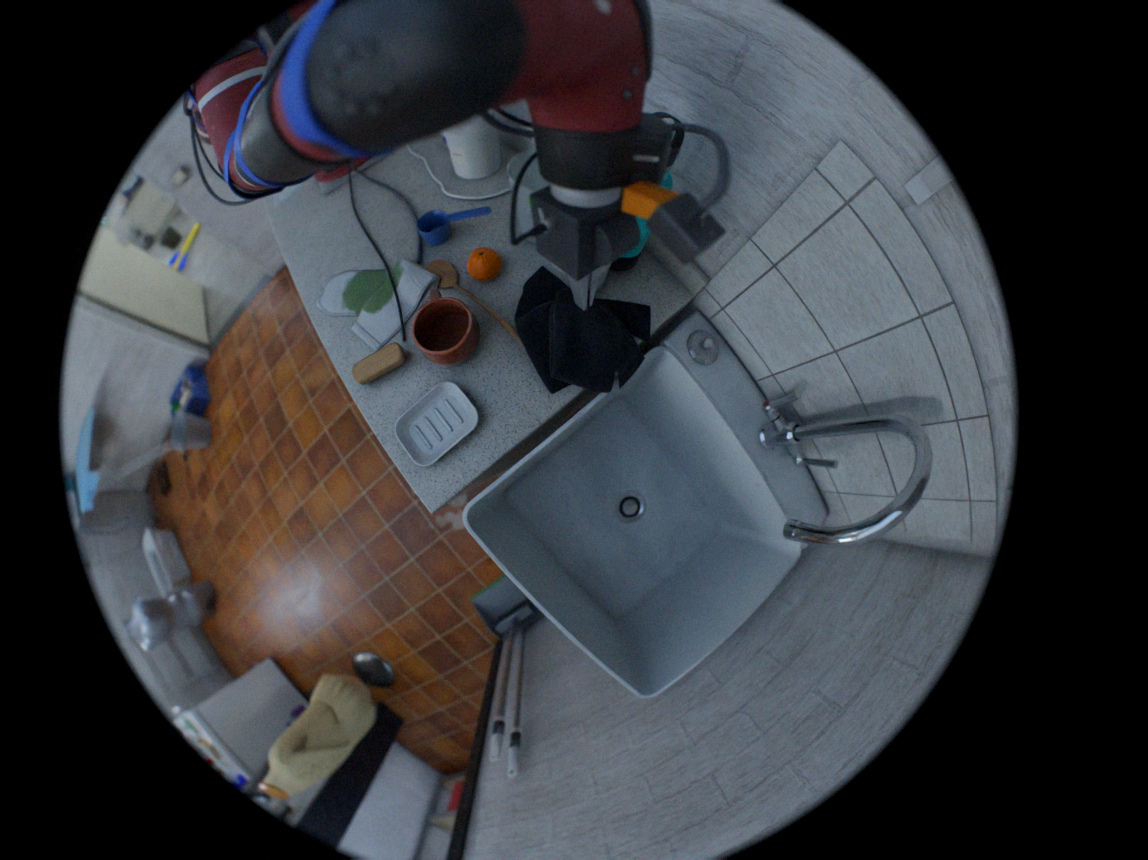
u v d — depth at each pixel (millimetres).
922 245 105
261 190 205
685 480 786
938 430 167
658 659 512
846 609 305
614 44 76
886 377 229
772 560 514
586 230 226
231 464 1329
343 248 503
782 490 478
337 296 483
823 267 241
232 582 1225
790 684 279
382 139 88
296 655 1181
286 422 1366
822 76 76
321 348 1418
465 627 1252
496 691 857
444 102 70
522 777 404
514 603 1270
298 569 1265
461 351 419
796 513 472
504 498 775
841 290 236
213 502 1292
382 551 1295
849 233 181
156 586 929
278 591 1239
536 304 477
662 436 765
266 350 1419
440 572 1288
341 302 482
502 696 659
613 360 454
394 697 1174
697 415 562
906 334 175
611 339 434
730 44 115
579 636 466
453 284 478
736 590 529
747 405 498
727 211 318
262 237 1187
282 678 1079
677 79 200
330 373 1400
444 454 455
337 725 641
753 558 568
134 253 658
